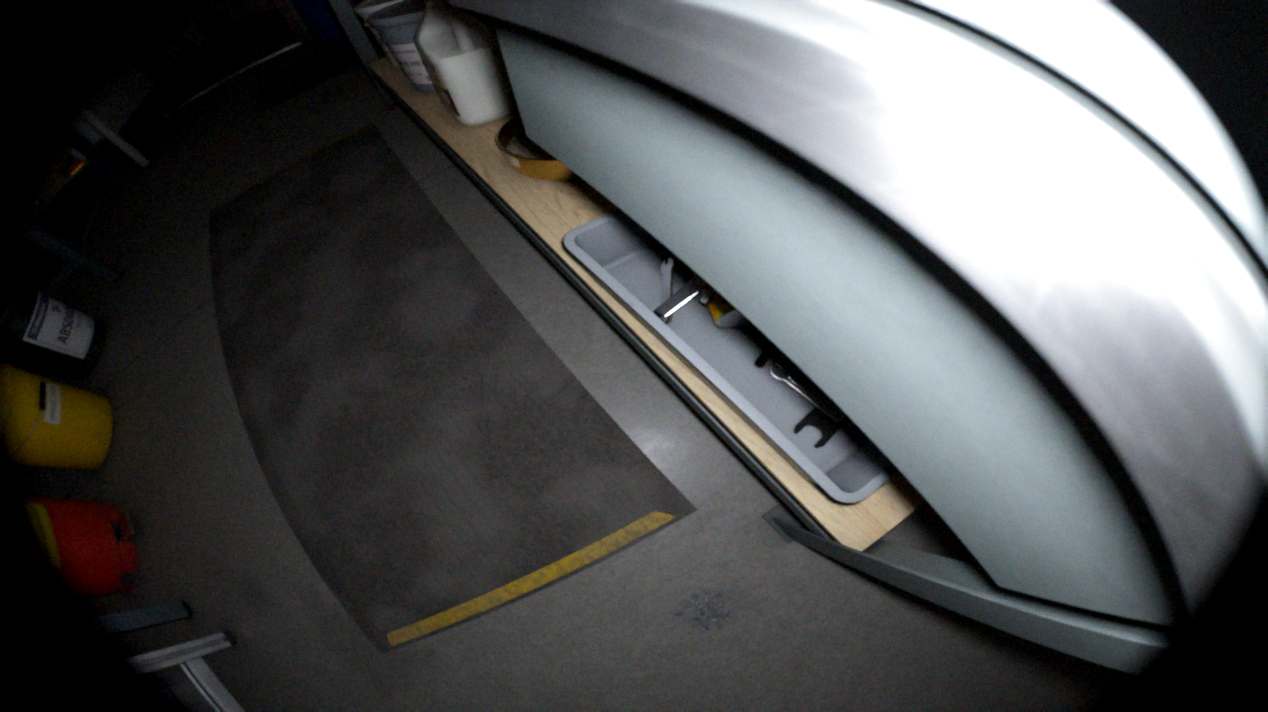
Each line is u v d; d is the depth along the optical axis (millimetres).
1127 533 67
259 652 417
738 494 573
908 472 166
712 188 146
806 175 104
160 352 655
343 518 534
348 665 433
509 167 569
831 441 407
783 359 444
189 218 833
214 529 512
